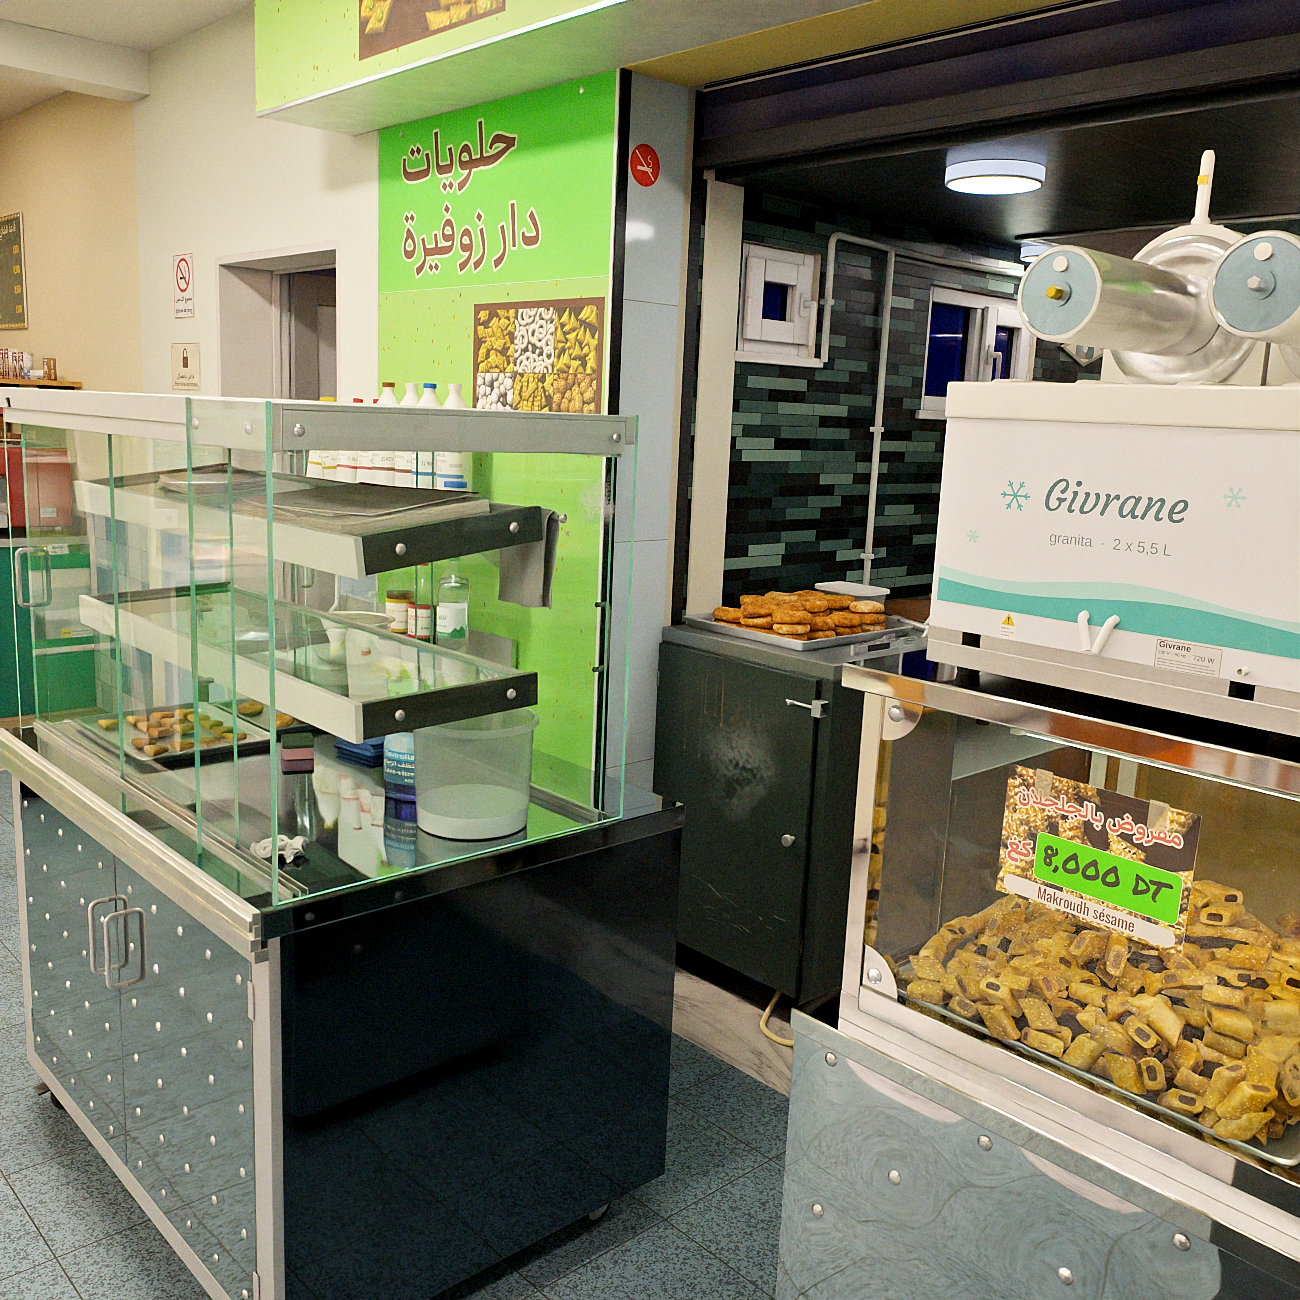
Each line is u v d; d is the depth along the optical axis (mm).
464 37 3032
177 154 5103
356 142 4078
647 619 3510
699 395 3490
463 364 3750
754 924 3367
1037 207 3598
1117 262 1320
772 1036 3306
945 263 4142
